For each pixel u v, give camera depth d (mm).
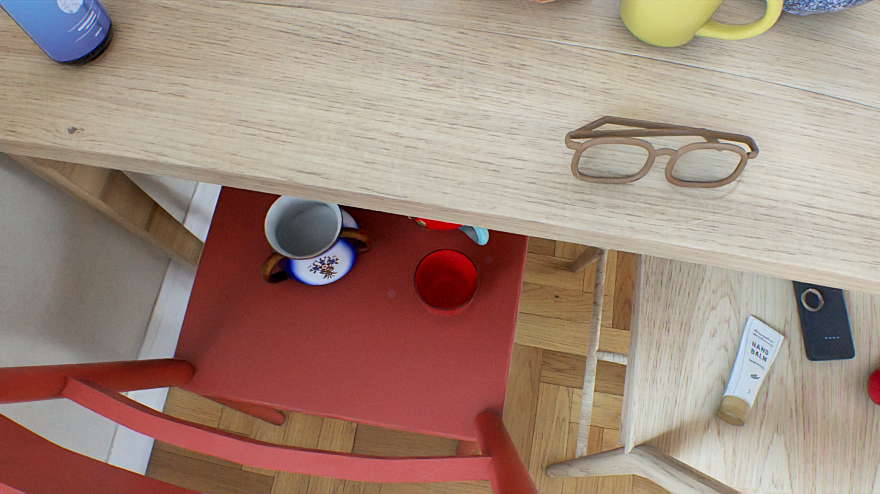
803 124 382
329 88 386
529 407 1031
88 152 372
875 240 351
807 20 418
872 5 429
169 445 998
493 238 662
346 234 581
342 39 402
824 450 578
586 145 332
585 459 750
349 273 646
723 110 384
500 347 617
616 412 1029
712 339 622
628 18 389
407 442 1008
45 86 389
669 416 593
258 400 595
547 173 365
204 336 618
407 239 661
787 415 592
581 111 382
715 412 594
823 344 604
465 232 634
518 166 366
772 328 627
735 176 349
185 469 984
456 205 356
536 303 1101
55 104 383
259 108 380
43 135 373
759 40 408
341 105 382
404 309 631
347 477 367
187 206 1024
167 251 817
